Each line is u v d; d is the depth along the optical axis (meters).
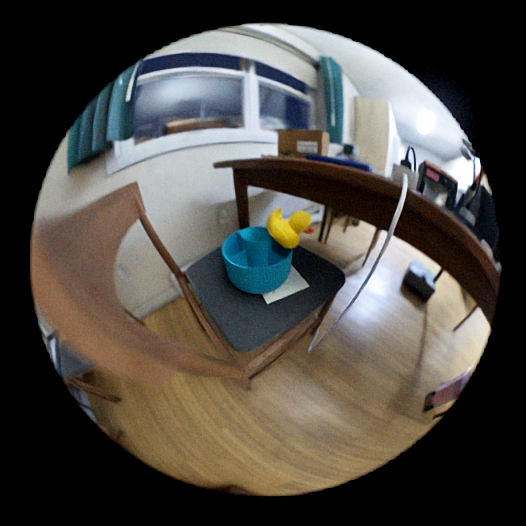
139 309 0.679
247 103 0.618
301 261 0.452
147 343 0.056
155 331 0.659
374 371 0.459
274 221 0.278
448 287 0.709
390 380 0.382
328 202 0.299
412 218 0.165
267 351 0.280
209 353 0.609
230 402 0.422
